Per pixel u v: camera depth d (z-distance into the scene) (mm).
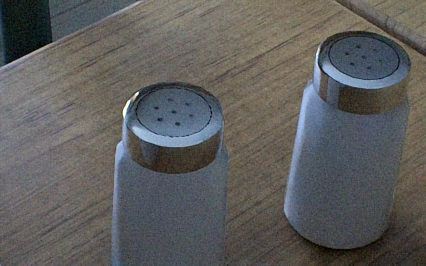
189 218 390
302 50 539
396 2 571
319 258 444
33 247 440
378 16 564
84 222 451
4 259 435
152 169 379
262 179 474
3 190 462
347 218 434
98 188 465
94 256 438
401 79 403
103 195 463
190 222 391
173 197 382
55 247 441
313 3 567
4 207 455
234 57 532
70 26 1782
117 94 509
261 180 474
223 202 401
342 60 408
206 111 384
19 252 438
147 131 375
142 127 377
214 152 382
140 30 544
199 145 374
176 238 394
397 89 403
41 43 587
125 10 556
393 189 439
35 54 527
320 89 409
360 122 408
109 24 546
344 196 427
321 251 446
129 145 381
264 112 505
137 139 375
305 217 442
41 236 445
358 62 408
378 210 437
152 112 382
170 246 397
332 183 425
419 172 482
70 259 437
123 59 527
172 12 555
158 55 530
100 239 445
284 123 500
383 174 425
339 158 417
